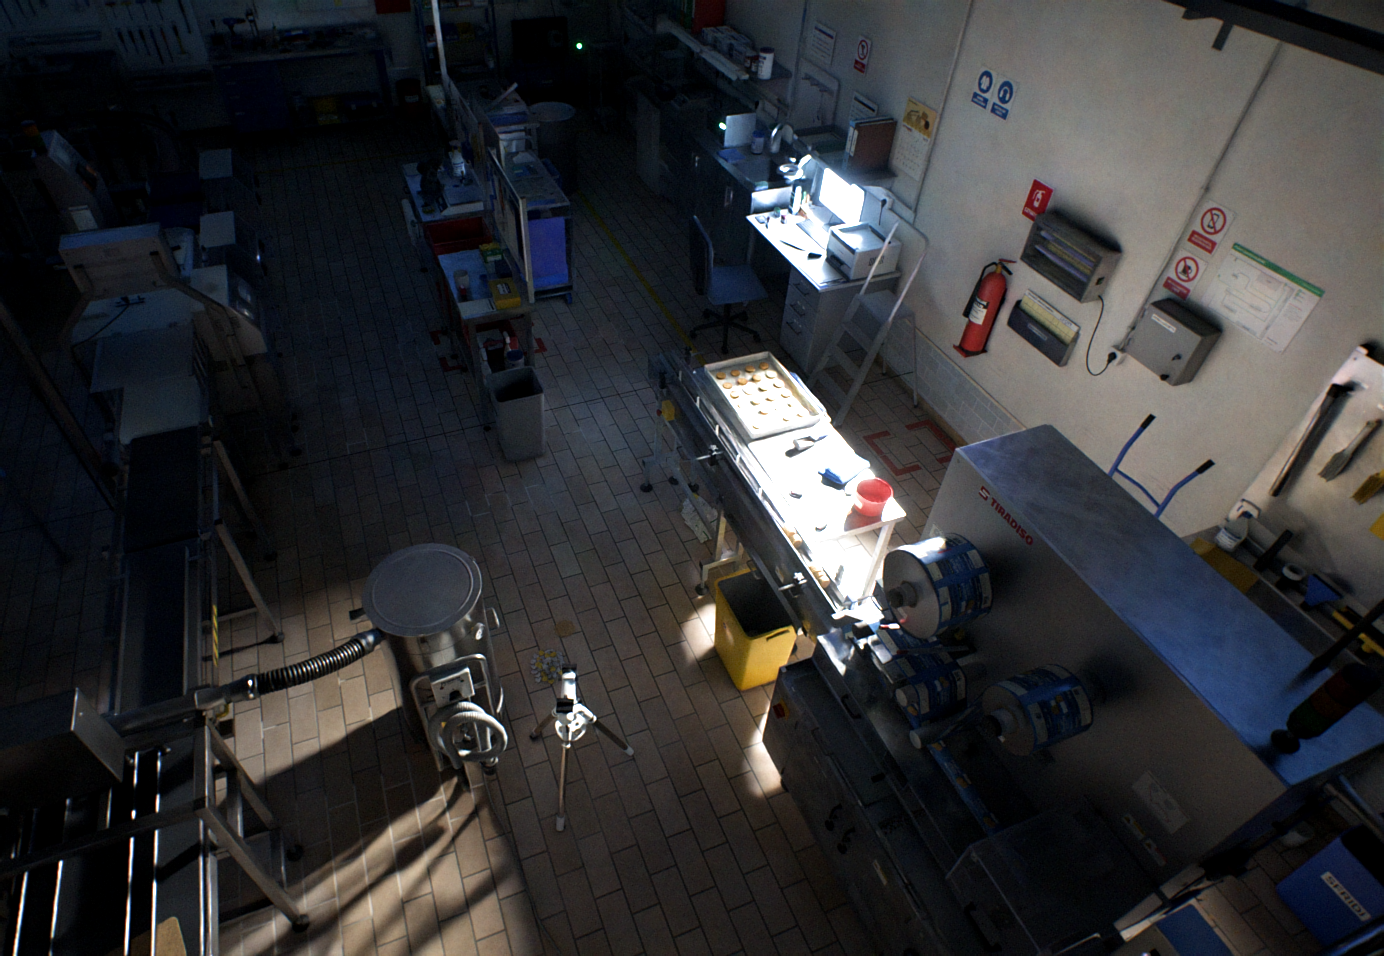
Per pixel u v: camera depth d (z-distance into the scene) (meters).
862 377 5.305
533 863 3.452
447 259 5.266
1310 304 3.226
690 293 6.728
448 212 5.670
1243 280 3.446
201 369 4.270
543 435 5.163
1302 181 3.151
